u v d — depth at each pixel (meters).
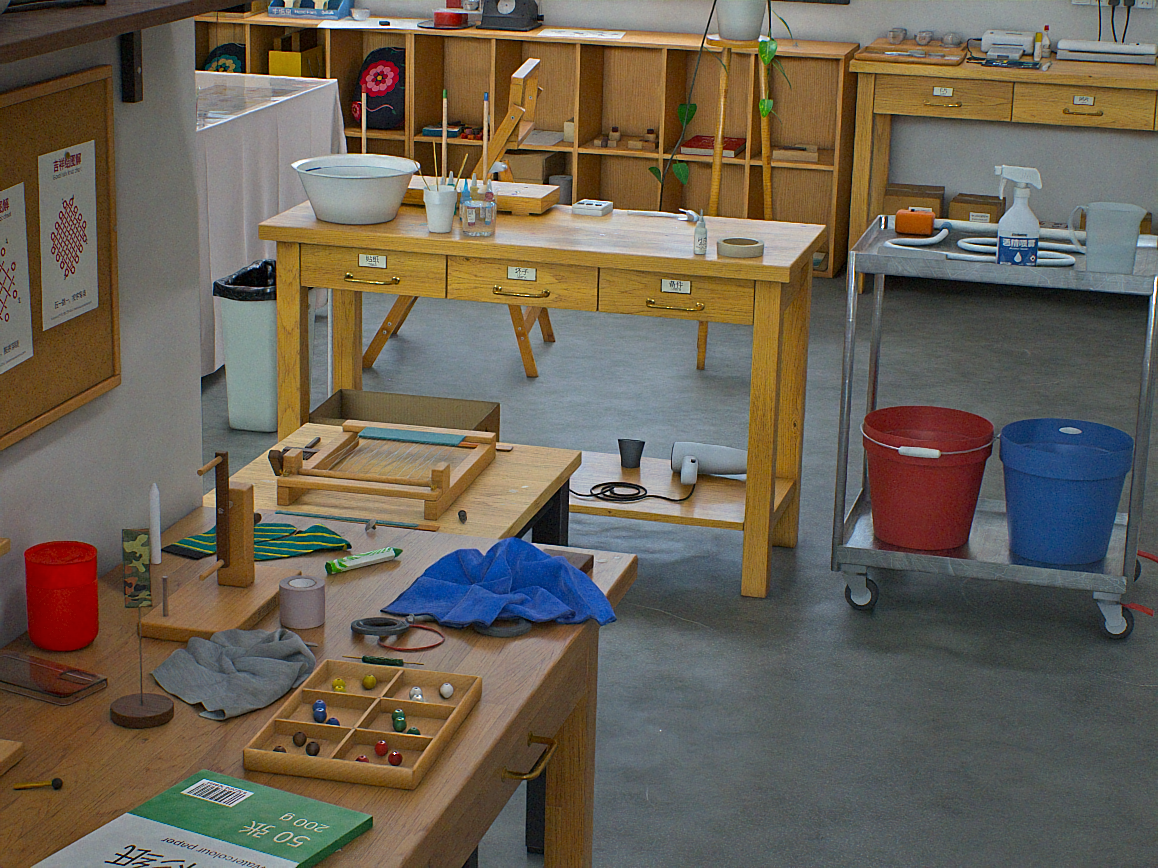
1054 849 4.129
